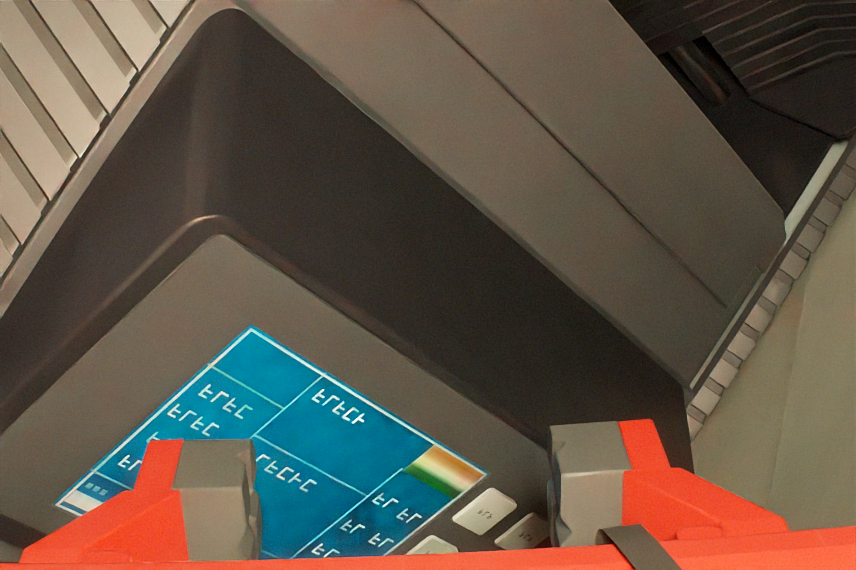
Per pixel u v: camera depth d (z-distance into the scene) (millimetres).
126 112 260
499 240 329
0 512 266
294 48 280
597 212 356
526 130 330
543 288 341
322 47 286
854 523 663
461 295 303
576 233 354
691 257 378
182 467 188
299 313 261
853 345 679
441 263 301
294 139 267
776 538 150
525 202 339
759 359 718
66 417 256
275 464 287
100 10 251
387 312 275
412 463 303
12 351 252
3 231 252
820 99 409
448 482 312
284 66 273
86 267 250
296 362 269
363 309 268
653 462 185
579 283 362
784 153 421
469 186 326
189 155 246
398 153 301
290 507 298
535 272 340
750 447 714
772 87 422
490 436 306
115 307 243
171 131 252
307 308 261
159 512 179
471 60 312
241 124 254
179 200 242
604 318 367
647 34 404
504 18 306
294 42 281
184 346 256
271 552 306
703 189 370
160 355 255
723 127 439
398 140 304
